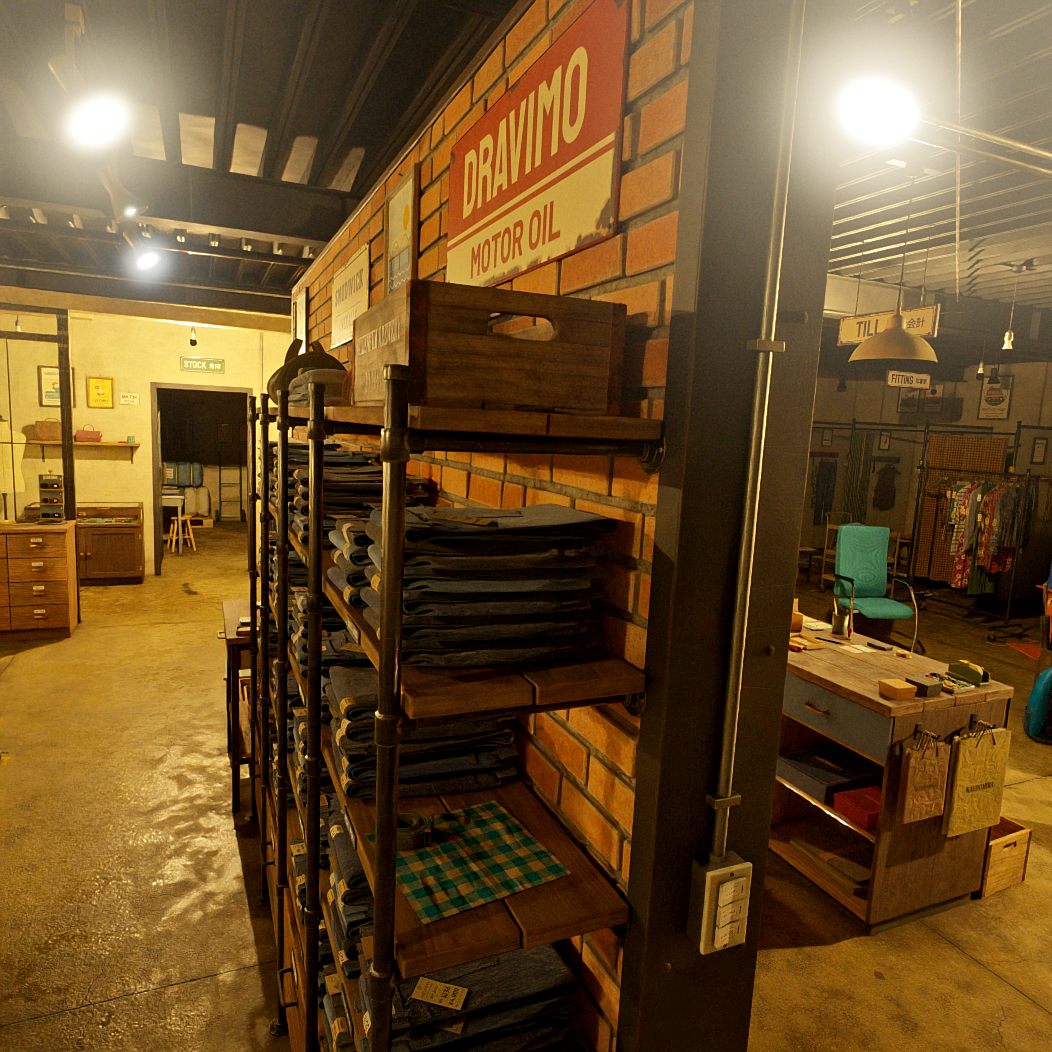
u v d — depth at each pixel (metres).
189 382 7.850
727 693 0.980
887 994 2.456
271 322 6.357
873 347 2.847
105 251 5.517
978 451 8.614
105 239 4.481
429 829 1.145
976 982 2.531
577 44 1.141
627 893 1.044
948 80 2.195
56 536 5.568
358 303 2.727
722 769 0.993
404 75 2.442
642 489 1.001
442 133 1.801
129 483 7.765
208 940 2.553
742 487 0.950
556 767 1.274
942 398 10.315
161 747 3.977
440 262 1.818
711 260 0.880
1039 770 4.220
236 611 3.664
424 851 1.132
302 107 2.738
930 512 9.178
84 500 7.622
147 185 3.225
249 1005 2.283
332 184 3.640
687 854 1.007
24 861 2.940
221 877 2.900
